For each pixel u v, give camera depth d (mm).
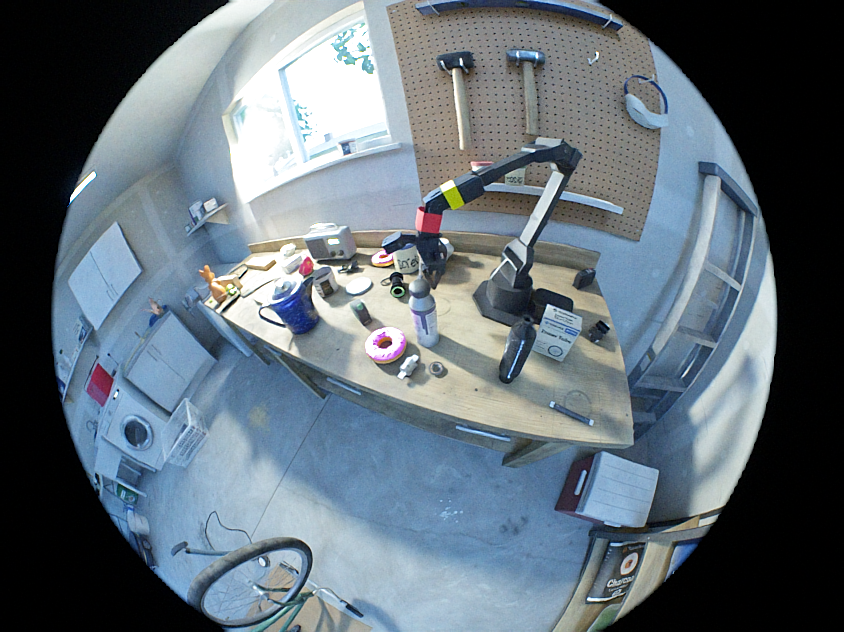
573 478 704
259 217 1152
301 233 1123
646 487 353
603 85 172
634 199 365
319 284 703
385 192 770
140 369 860
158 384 1065
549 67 220
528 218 631
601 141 313
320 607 319
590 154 363
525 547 561
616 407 301
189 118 519
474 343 503
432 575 540
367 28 262
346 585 485
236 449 1113
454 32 222
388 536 735
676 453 369
